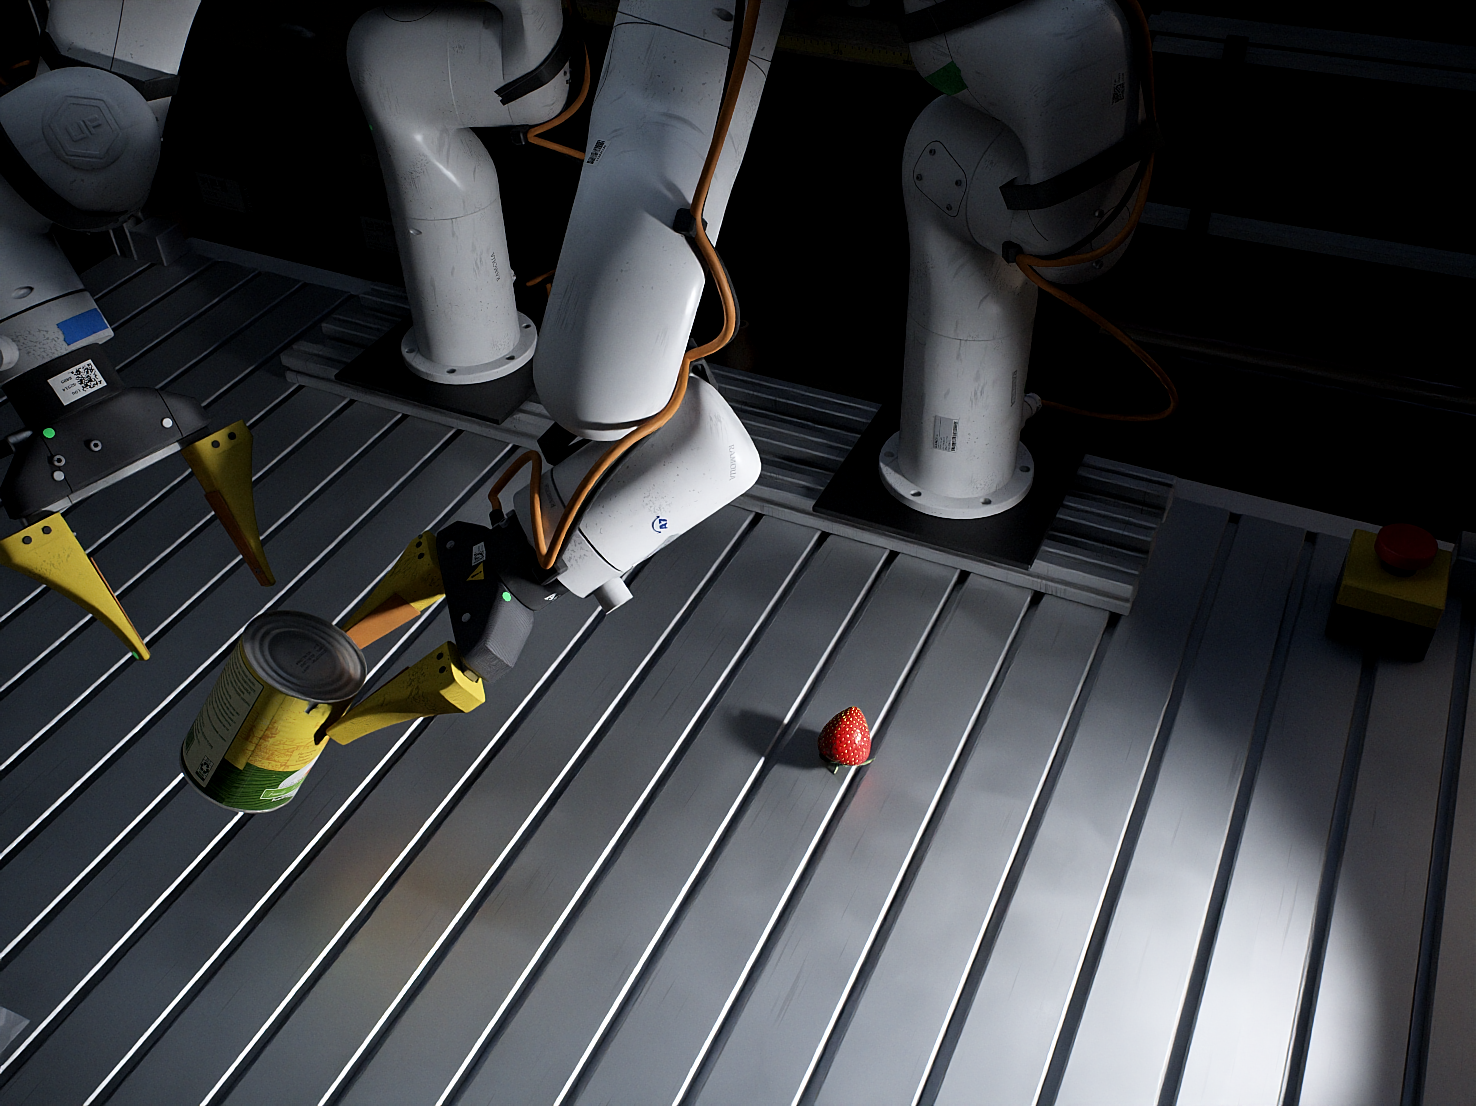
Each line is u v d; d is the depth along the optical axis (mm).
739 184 2655
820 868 899
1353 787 942
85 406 781
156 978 851
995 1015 818
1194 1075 788
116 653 1065
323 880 902
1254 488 2591
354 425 1286
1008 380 1049
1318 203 2408
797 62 2019
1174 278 2597
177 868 912
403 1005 843
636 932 866
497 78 1099
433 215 1177
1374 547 1020
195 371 1361
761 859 906
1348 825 917
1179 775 951
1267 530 1143
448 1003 832
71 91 747
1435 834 924
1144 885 884
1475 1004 818
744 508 1178
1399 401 2223
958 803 937
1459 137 2256
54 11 841
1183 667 1045
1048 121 832
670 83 711
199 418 829
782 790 949
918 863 915
